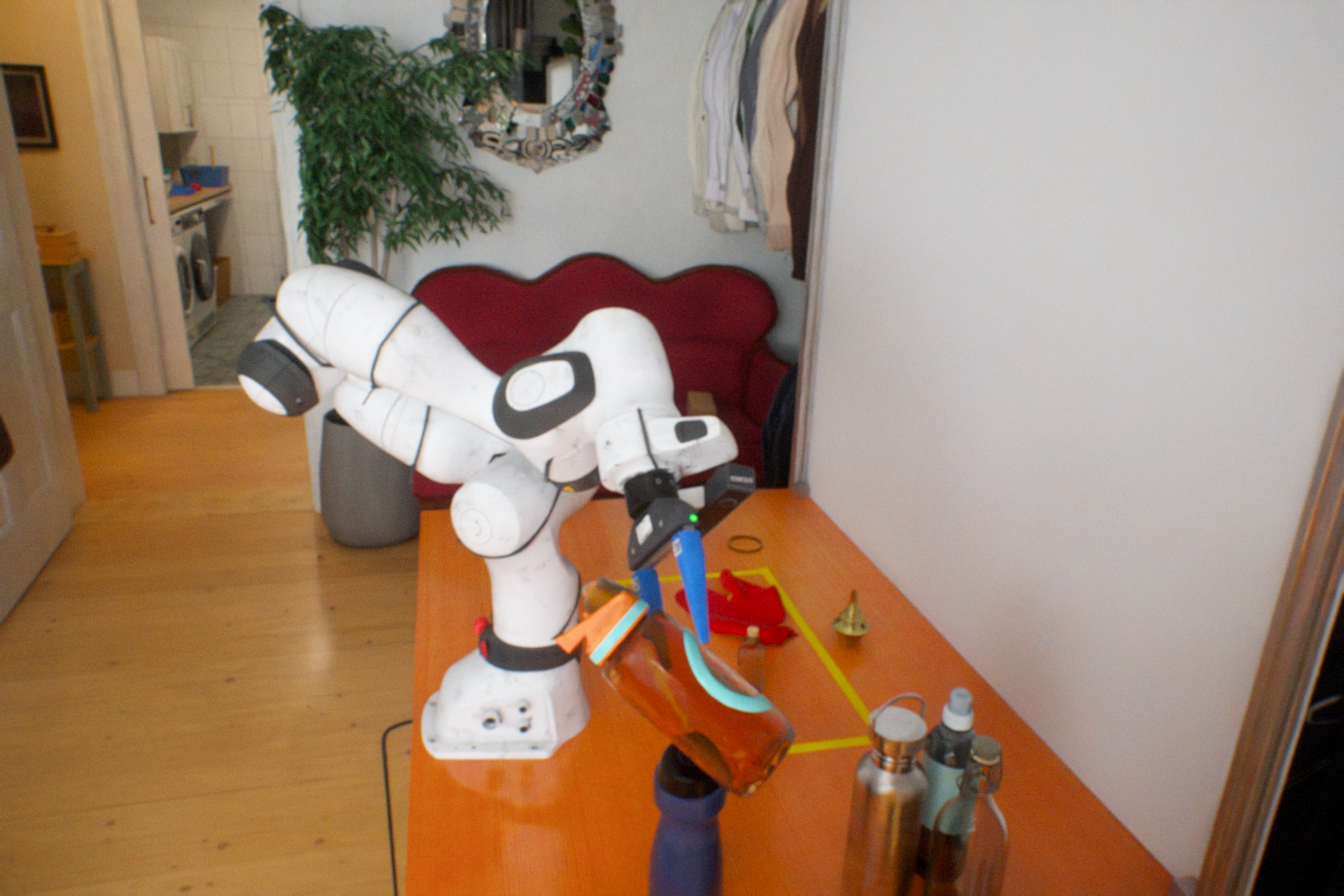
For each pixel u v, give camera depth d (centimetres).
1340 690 120.0
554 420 88.2
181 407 488.4
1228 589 93.8
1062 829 109.6
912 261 153.8
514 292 345.7
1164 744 103.5
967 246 137.4
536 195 349.5
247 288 773.6
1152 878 102.9
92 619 288.5
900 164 156.2
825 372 191.6
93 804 213.5
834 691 134.4
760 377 358.0
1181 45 96.4
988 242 132.1
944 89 141.6
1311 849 123.6
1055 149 116.8
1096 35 108.7
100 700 250.1
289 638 281.9
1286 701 85.4
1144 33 101.3
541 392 88.4
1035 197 121.2
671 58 344.6
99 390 499.5
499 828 106.6
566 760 118.1
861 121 169.8
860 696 133.4
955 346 142.0
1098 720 114.0
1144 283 103.0
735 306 361.5
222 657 271.2
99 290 485.0
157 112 645.1
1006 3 125.4
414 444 114.1
